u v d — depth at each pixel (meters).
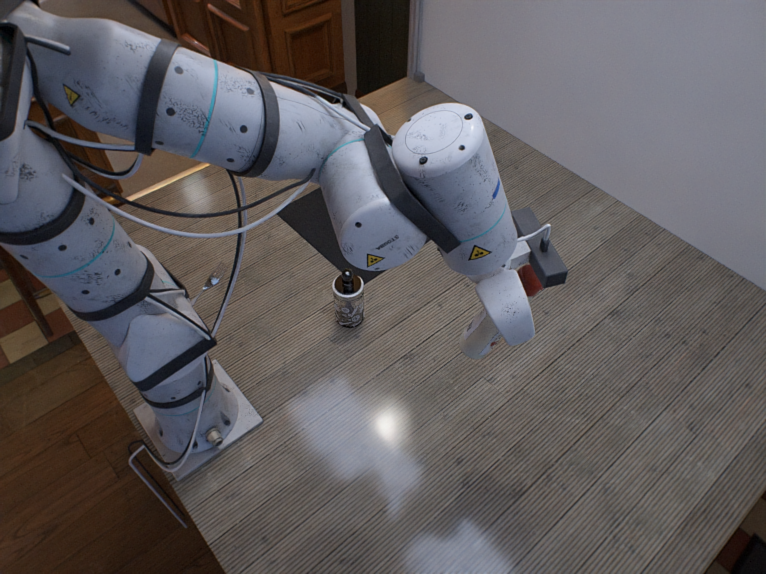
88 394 2.144
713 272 1.380
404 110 1.798
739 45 1.124
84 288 0.621
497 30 1.566
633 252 1.419
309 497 1.023
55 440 2.026
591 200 1.540
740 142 1.217
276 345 1.229
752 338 1.258
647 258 1.407
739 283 1.359
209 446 1.065
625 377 1.190
